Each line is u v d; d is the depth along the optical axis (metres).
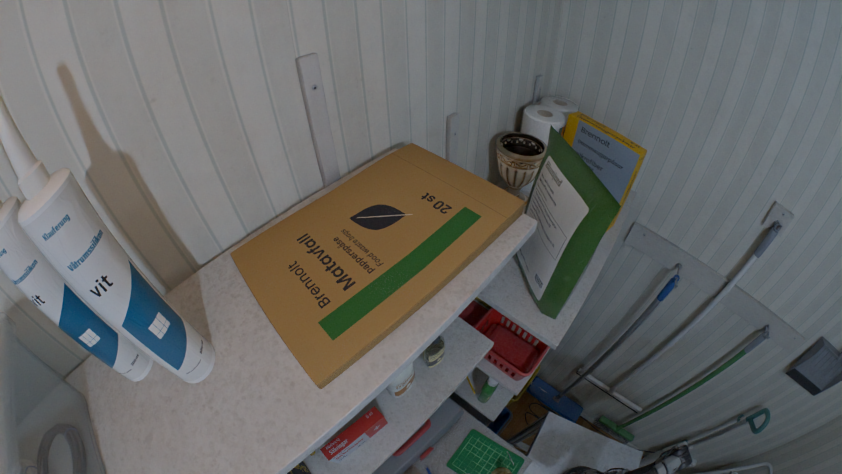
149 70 0.199
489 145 0.775
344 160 0.454
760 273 0.620
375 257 0.322
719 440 0.946
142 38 0.178
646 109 0.719
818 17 0.197
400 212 0.365
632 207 0.912
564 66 0.832
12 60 0.078
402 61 0.436
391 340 0.272
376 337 0.261
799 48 0.287
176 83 0.228
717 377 0.875
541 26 0.682
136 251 0.263
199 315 0.283
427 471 0.924
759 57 0.394
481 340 0.622
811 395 0.479
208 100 0.264
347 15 0.330
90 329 0.165
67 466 0.125
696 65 0.543
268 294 0.289
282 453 0.196
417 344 0.269
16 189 0.124
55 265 0.104
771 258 0.574
